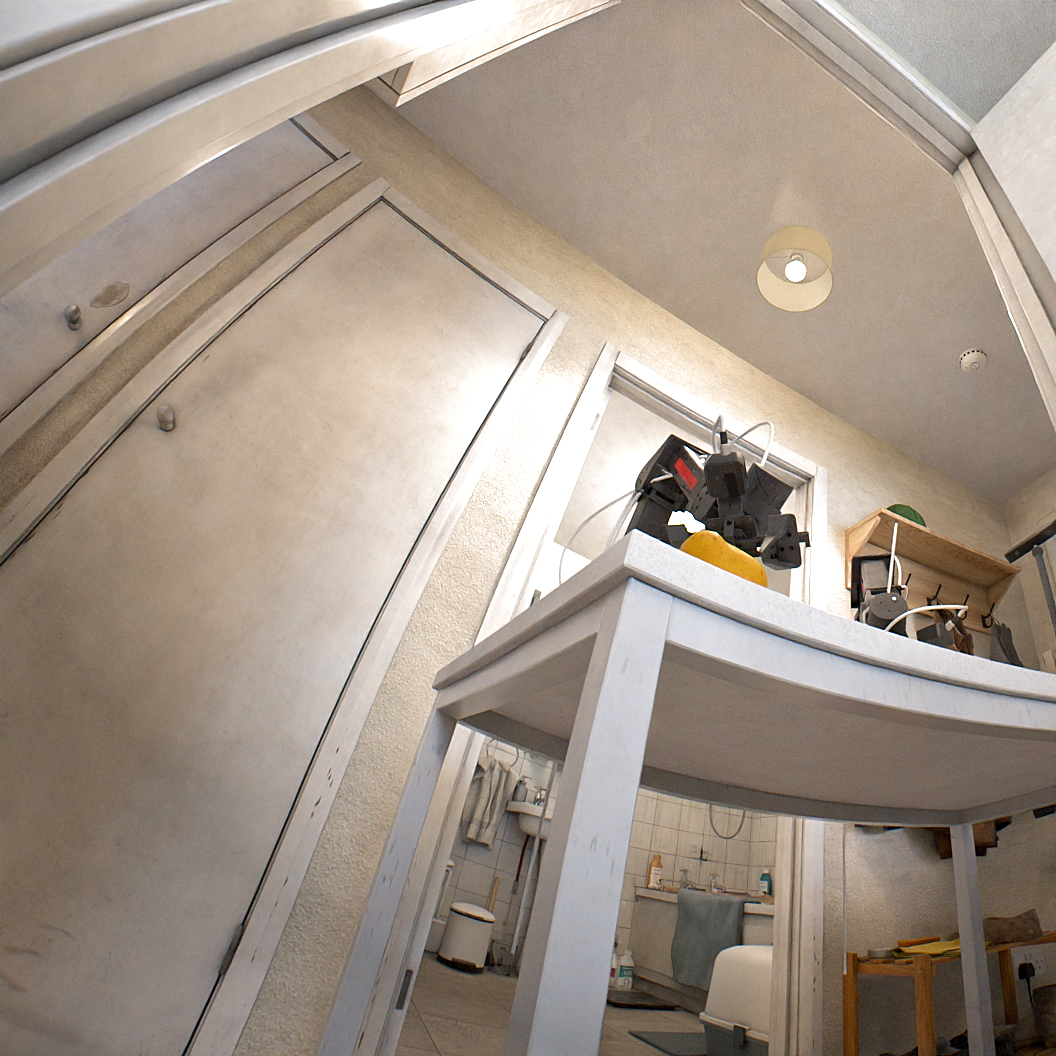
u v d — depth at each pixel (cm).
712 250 209.9
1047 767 63.6
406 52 35.3
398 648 78.4
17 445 37.3
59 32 8.8
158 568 50.4
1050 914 94.2
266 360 97.7
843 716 45.2
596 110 187.2
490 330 156.9
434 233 163.5
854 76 141.6
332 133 155.8
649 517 85.3
